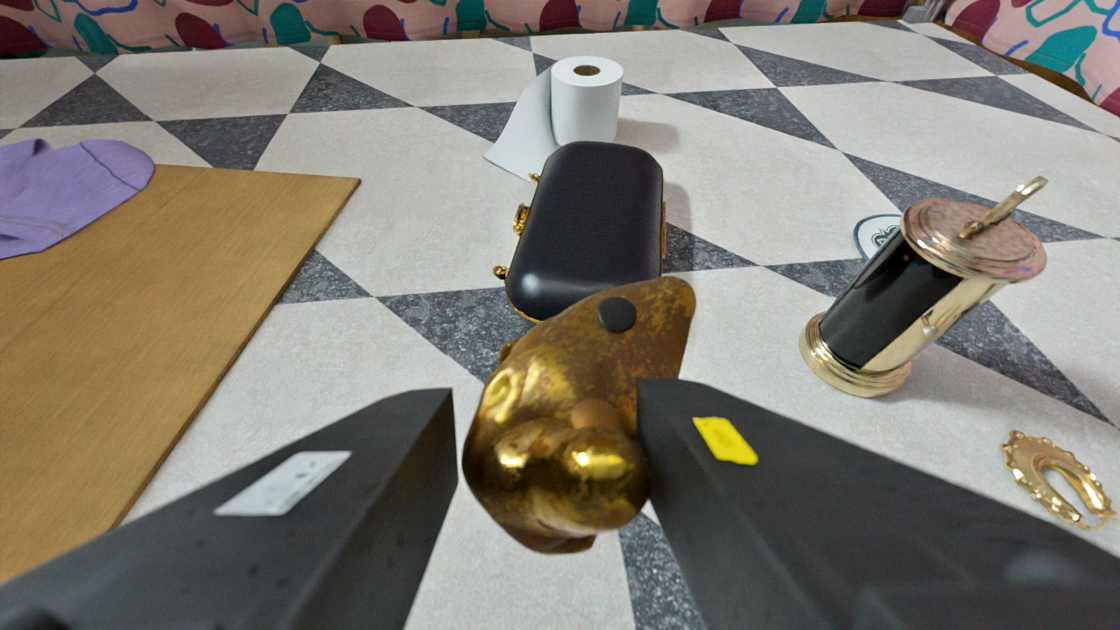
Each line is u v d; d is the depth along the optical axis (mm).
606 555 187
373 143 410
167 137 420
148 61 542
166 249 309
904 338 202
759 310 275
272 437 222
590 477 71
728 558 51
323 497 55
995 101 457
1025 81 488
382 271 299
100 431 220
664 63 527
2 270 296
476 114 446
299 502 54
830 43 566
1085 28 476
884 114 440
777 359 251
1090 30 473
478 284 291
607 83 355
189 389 235
